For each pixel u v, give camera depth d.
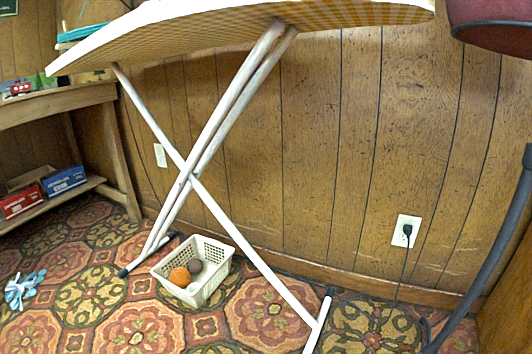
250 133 0.764
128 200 1.170
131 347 0.583
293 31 0.399
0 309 0.567
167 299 0.780
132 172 1.218
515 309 0.366
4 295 0.640
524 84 0.348
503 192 0.454
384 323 0.622
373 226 0.679
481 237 0.519
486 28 0.189
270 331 0.664
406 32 0.453
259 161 0.788
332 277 0.814
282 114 0.688
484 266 0.325
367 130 0.590
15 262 0.847
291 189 0.770
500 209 0.470
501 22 0.159
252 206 0.878
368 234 0.697
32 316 0.597
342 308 0.723
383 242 0.681
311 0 0.257
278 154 0.745
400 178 0.591
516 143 0.403
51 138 1.341
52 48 1.198
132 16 0.303
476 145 0.462
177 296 0.782
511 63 0.350
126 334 0.625
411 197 0.592
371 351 0.561
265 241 0.917
